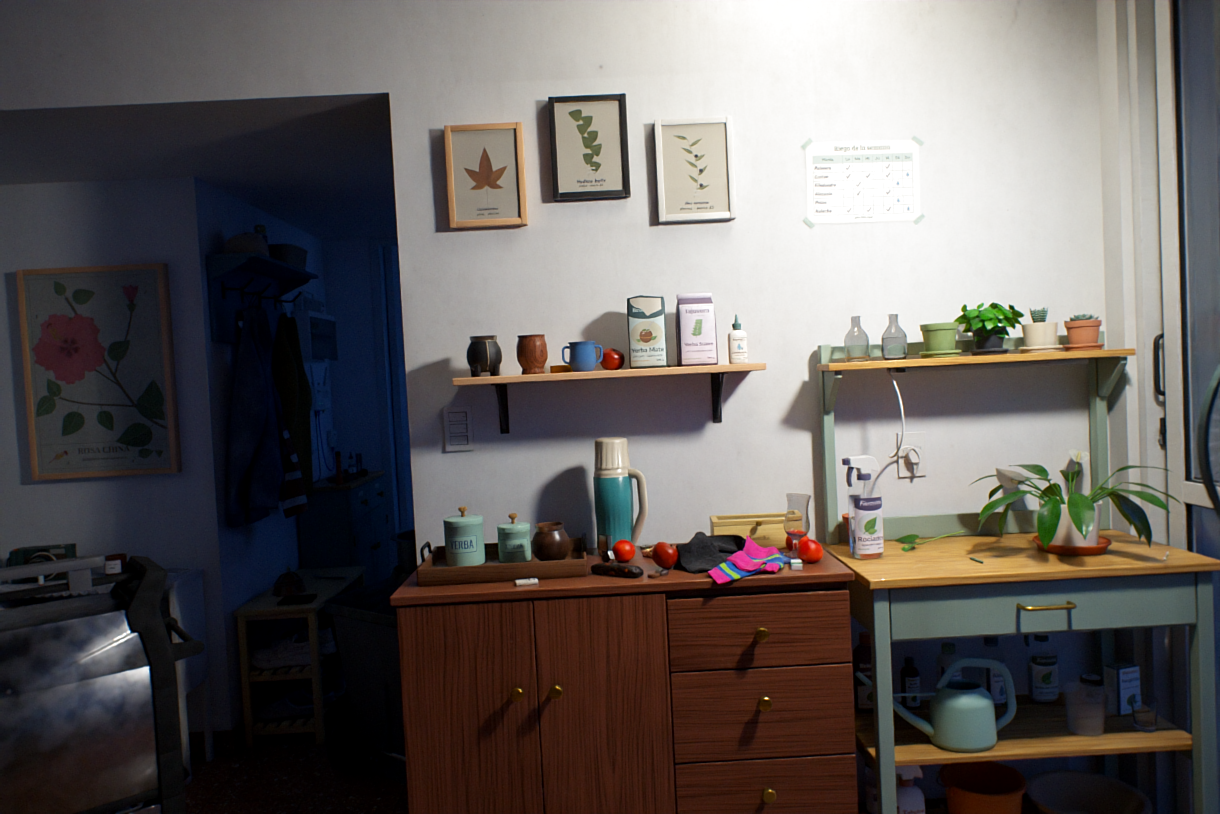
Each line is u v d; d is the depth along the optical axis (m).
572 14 2.236
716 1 2.241
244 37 2.225
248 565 3.268
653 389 2.274
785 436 2.284
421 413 2.267
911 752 1.960
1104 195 2.264
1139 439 2.214
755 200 2.261
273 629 3.480
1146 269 2.169
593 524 2.284
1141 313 2.180
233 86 2.229
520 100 2.242
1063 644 2.316
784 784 1.879
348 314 4.388
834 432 2.237
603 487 2.128
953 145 2.264
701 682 1.868
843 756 1.879
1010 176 2.269
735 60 2.247
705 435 2.280
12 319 2.987
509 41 2.236
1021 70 2.260
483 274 2.256
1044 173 2.270
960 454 2.293
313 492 3.788
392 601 1.847
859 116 2.257
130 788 1.965
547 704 1.864
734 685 1.869
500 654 1.859
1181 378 2.065
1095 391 2.246
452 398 2.266
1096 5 2.256
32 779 1.852
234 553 3.149
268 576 3.457
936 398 2.287
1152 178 2.161
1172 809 2.219
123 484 3.013
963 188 2.268
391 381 4.867
